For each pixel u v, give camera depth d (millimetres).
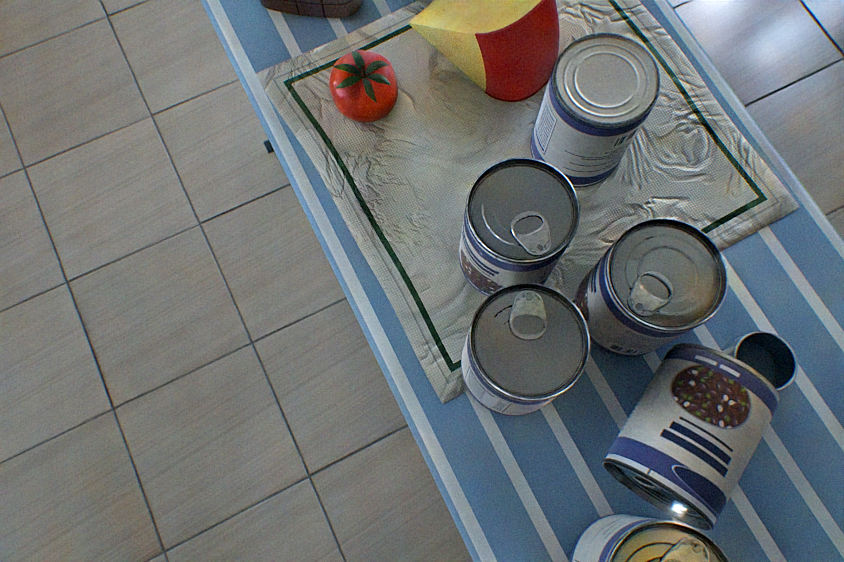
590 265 536
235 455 1353
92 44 1638
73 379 1402
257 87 588
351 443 1357
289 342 1419
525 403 420
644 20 602
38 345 1423
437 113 578
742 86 1586
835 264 535
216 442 1361
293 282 1458
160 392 1391
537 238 441
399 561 1293
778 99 1575
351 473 1340
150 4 1670
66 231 1498
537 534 479
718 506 423
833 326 521
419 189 558
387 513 1318
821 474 489
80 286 1460
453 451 496
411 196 556
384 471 1340
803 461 492
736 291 529
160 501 1329
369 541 1303
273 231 1493
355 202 555
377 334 522
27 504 1331
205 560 1297
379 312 527
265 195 1522
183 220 1503
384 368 517
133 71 1615
